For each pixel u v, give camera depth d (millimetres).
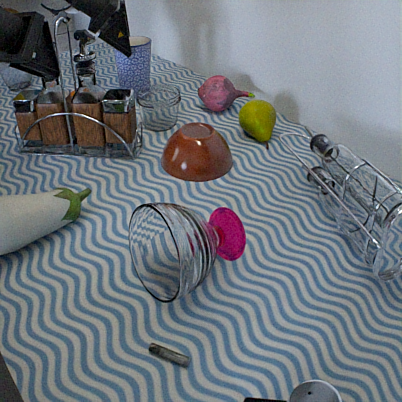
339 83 631
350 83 612
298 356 376
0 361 308
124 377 355
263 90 789
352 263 474
